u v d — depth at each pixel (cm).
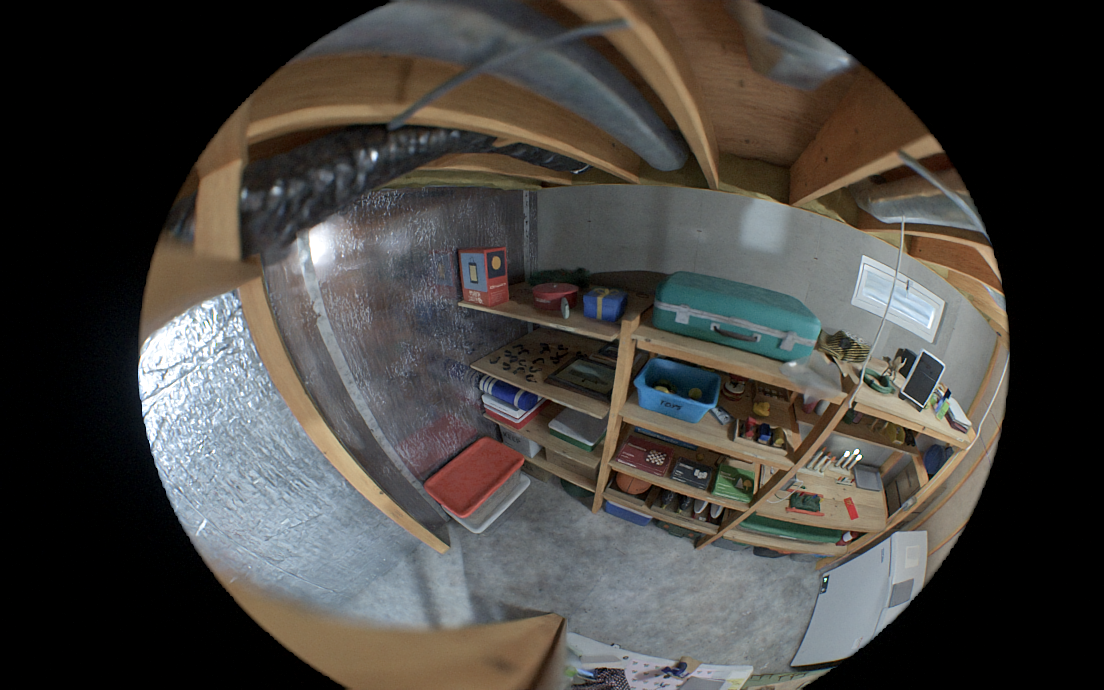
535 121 47.9
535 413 167.4
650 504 148.1
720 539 131.0
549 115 50.1
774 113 33.0
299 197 20.0
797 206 77.9
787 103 24.5
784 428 97.8
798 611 59.5
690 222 112.0
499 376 136.9
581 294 137.1
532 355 157.7
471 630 10.9
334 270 68.0
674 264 127.5
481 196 112.3
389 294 92.8
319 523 68.8
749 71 18.1
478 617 91.6
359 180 29.1
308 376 68.5
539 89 24.7
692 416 103.1
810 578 83.6
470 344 143.6
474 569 127.2
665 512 137.8
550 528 165.4
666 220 117.7
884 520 53.8
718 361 80.9
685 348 84.8
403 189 77.5
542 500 188.6
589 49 16.4
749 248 102.9
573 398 122.1
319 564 59.7
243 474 36.3
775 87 19.9
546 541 154.9
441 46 8.1
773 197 85.7
